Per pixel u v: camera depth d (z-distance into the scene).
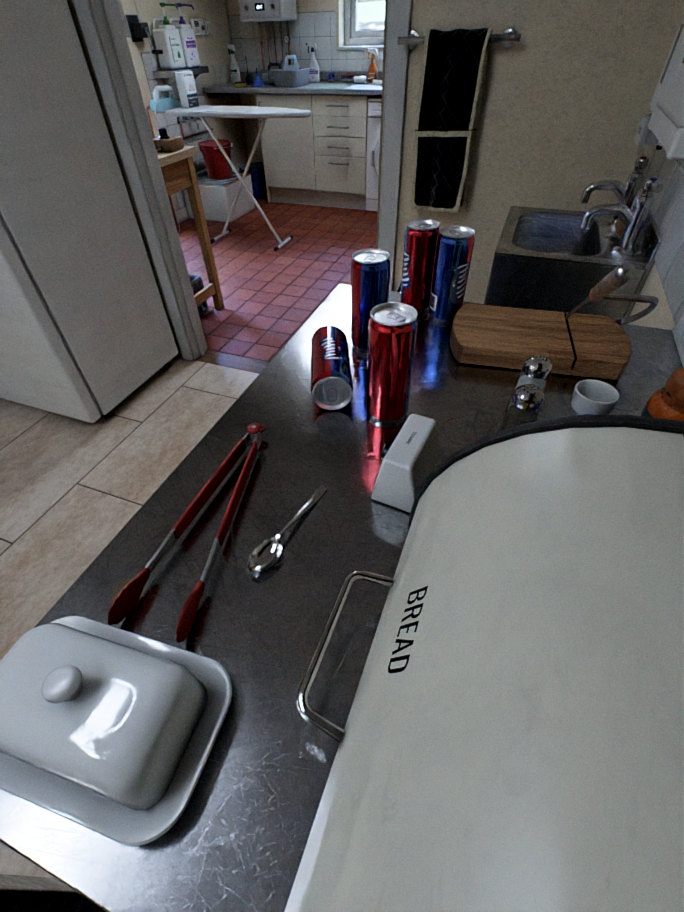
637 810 0.163
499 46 1.165
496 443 0.359
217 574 0.433
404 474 0.443
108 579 0.432
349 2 3.789
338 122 3.794
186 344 2.314
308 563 0.440
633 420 0.308
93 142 1.625
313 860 0.230
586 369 0.643
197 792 0.310
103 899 0.273
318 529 0.469
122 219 1.821
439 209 1.406
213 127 4.222
